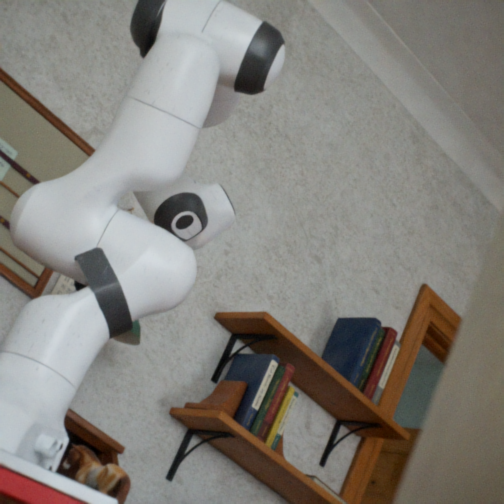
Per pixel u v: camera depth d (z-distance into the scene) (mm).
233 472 3362
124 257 1589
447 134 4032
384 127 3848
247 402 3193
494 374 420
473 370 451
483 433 399
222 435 3165
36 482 1332
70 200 1597
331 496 3326
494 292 476
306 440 3553
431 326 3952
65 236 1596
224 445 3261
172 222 2002
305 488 3300
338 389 3418
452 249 4041
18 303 2939
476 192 4142
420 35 3724
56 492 1321
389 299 3823
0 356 1537
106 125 3137
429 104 3960
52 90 3033
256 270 3456
